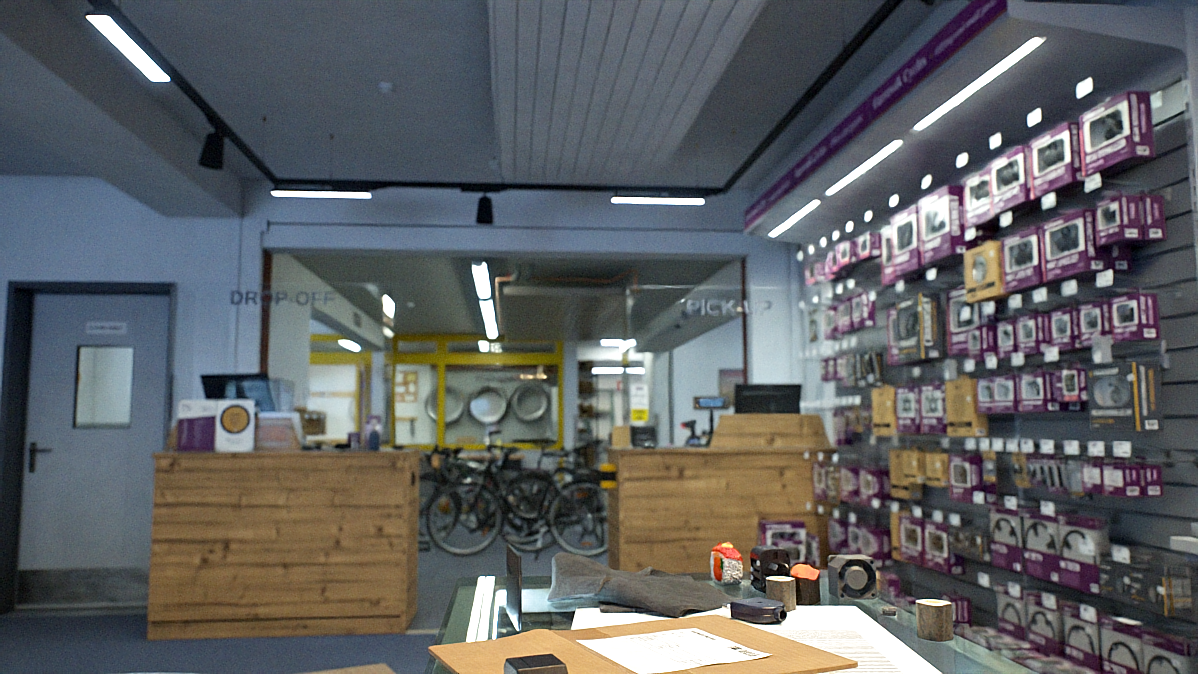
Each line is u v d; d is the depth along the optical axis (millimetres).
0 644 4960
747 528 5418
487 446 7948
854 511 5128
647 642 787
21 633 5226
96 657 4666
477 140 5304
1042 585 3375
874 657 749
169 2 3568
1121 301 2674
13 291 5893
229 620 5549
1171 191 2728
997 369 3685
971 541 3583
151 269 5996
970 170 3902
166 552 5086
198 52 4043
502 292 8799
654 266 7415
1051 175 3015
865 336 5079
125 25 3087
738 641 792
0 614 5756
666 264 7327
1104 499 3028
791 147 5471
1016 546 3297
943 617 805
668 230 6368
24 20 3370
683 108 4133
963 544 3630
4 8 3237
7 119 4113
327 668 4428
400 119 4936
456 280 8066
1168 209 2740
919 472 4055
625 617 912
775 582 938
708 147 5462
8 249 5922
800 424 5571
